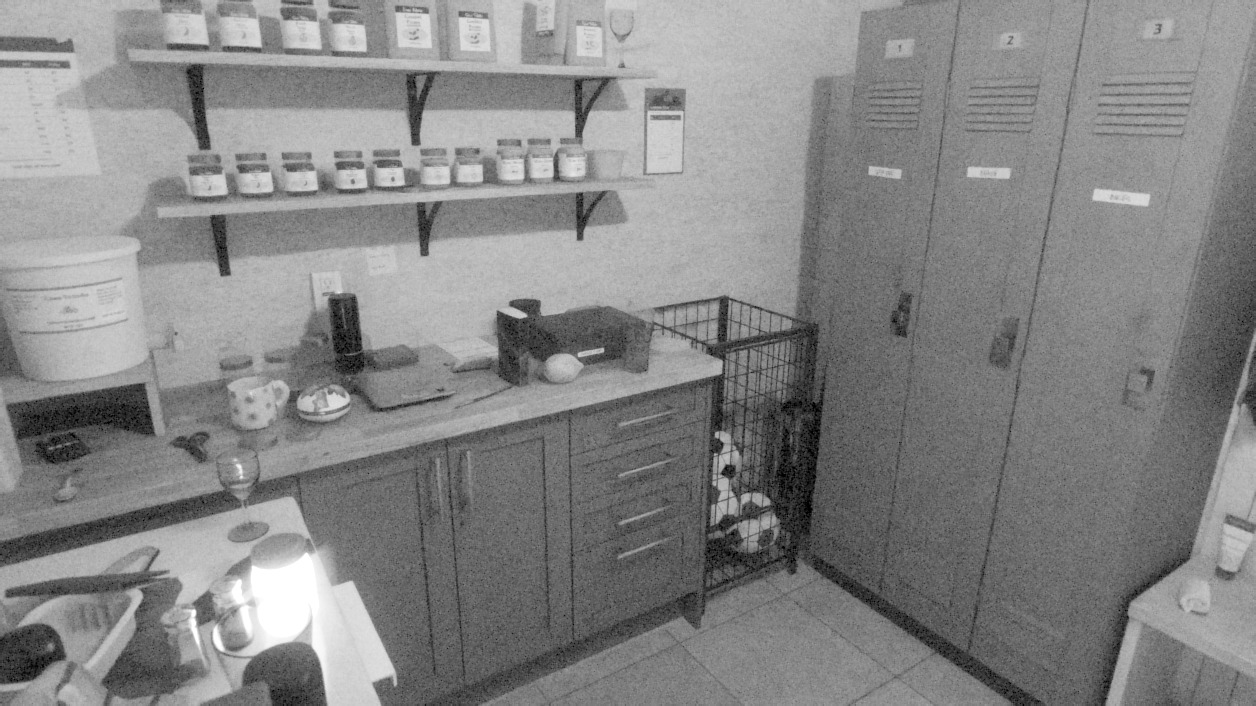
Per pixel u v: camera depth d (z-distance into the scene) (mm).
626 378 1862
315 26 1591
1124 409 1619
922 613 2183
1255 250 1620
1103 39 1536
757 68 2503
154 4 1579
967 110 1811
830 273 2858
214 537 1268
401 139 1932
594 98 2098
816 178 2792
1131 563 1718
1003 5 1698
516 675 2037
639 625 2252
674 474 2071
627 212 2373
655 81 2301
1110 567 1699
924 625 2184
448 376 1871
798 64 2596
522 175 1945
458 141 2015
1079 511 1739
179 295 1751
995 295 1830
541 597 1937
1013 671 1957
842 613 2383
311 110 1799
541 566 1909
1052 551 1812
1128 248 1561
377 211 1948
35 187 1552
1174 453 1680
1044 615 1856
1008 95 1719
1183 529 1860
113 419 1601
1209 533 1891
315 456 1462
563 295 2326
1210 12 1378
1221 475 1865
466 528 1745
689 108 2396
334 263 1924
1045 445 1784
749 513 2378
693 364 1968
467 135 2024
